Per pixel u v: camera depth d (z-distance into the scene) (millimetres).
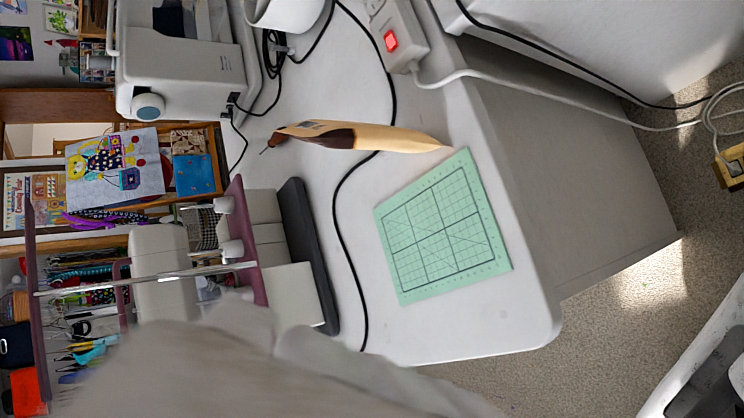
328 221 637
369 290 562
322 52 613
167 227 602
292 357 81
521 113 519
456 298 432
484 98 475
